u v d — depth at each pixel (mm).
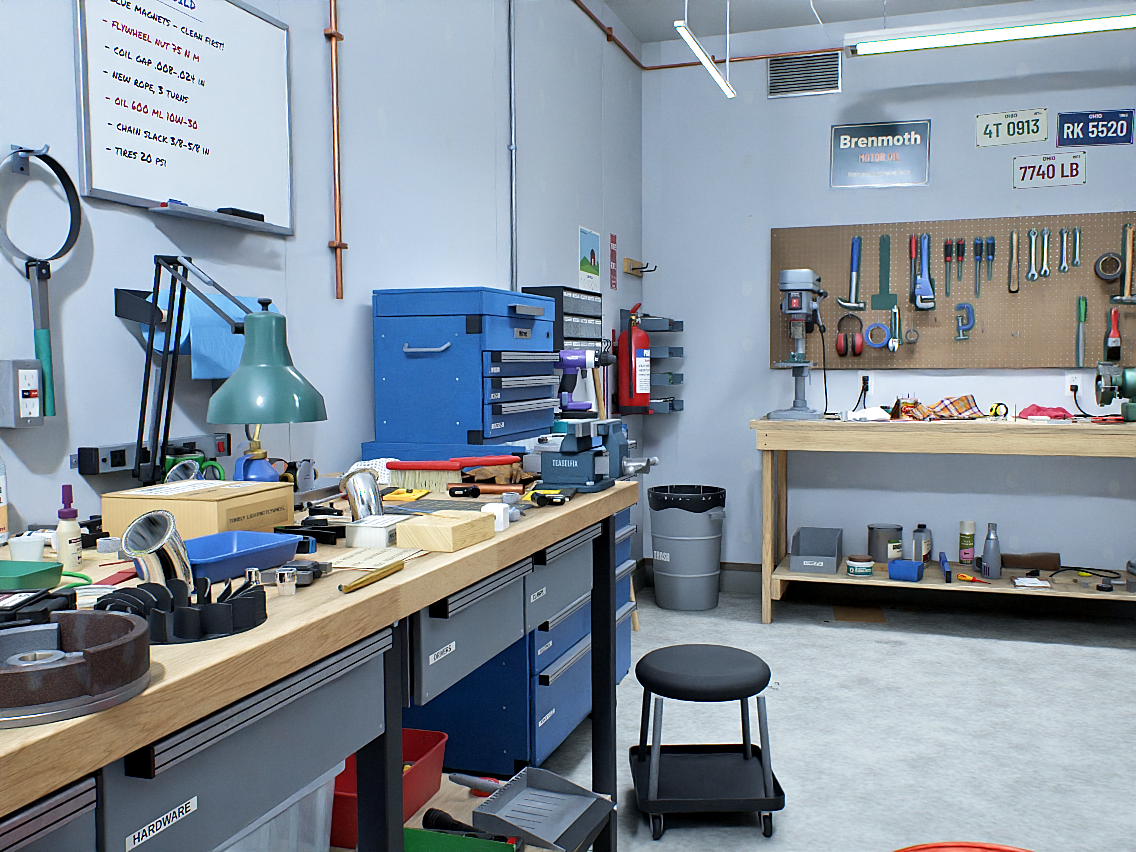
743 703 2808
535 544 1680
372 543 1483
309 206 2436
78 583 1198
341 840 2023
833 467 5034
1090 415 4562
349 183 2603
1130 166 4553
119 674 810
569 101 4179
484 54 3379
